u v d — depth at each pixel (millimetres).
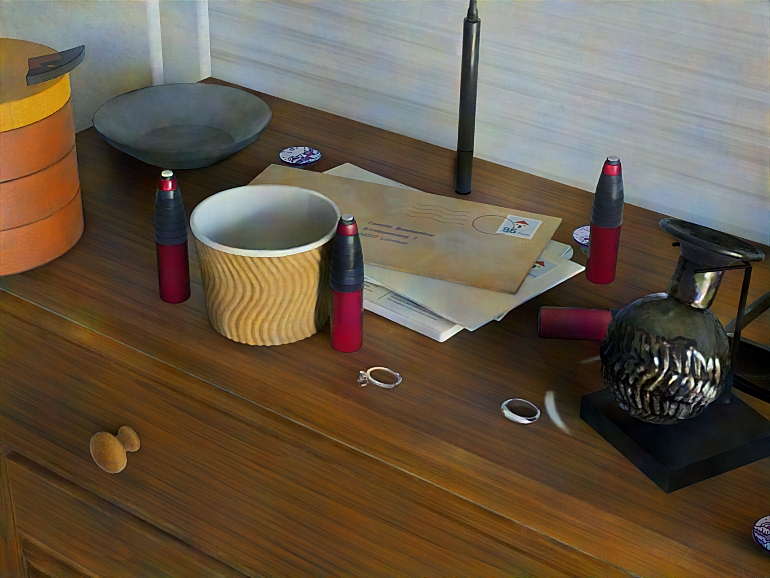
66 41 1273
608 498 694
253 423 825
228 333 816
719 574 652
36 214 873
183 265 841
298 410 779
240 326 807
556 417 754
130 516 956
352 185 971
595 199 860
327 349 811
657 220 966
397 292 846
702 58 929
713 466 706
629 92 973
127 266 894
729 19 907
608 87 982
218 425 843
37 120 850
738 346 726
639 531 675
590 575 707
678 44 936
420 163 1042
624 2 947
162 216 822
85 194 985
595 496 695
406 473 764
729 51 916
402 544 785
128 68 1237
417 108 1092
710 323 695
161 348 832
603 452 728
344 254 774
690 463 696
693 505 691
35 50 908
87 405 920
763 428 724
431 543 770
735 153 943
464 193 994
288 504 834
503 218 930
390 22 1074
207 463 866
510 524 730
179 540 935
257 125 1052
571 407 763
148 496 921
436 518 759
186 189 995
